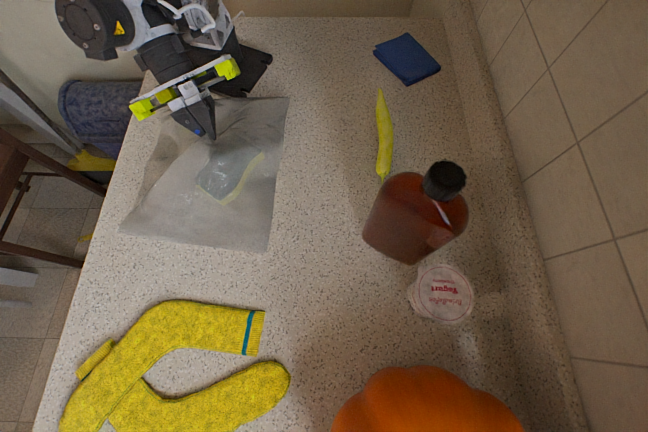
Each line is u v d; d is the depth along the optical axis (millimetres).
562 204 322
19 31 991
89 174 1422
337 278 412
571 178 310
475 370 368
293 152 493
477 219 446
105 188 1488
